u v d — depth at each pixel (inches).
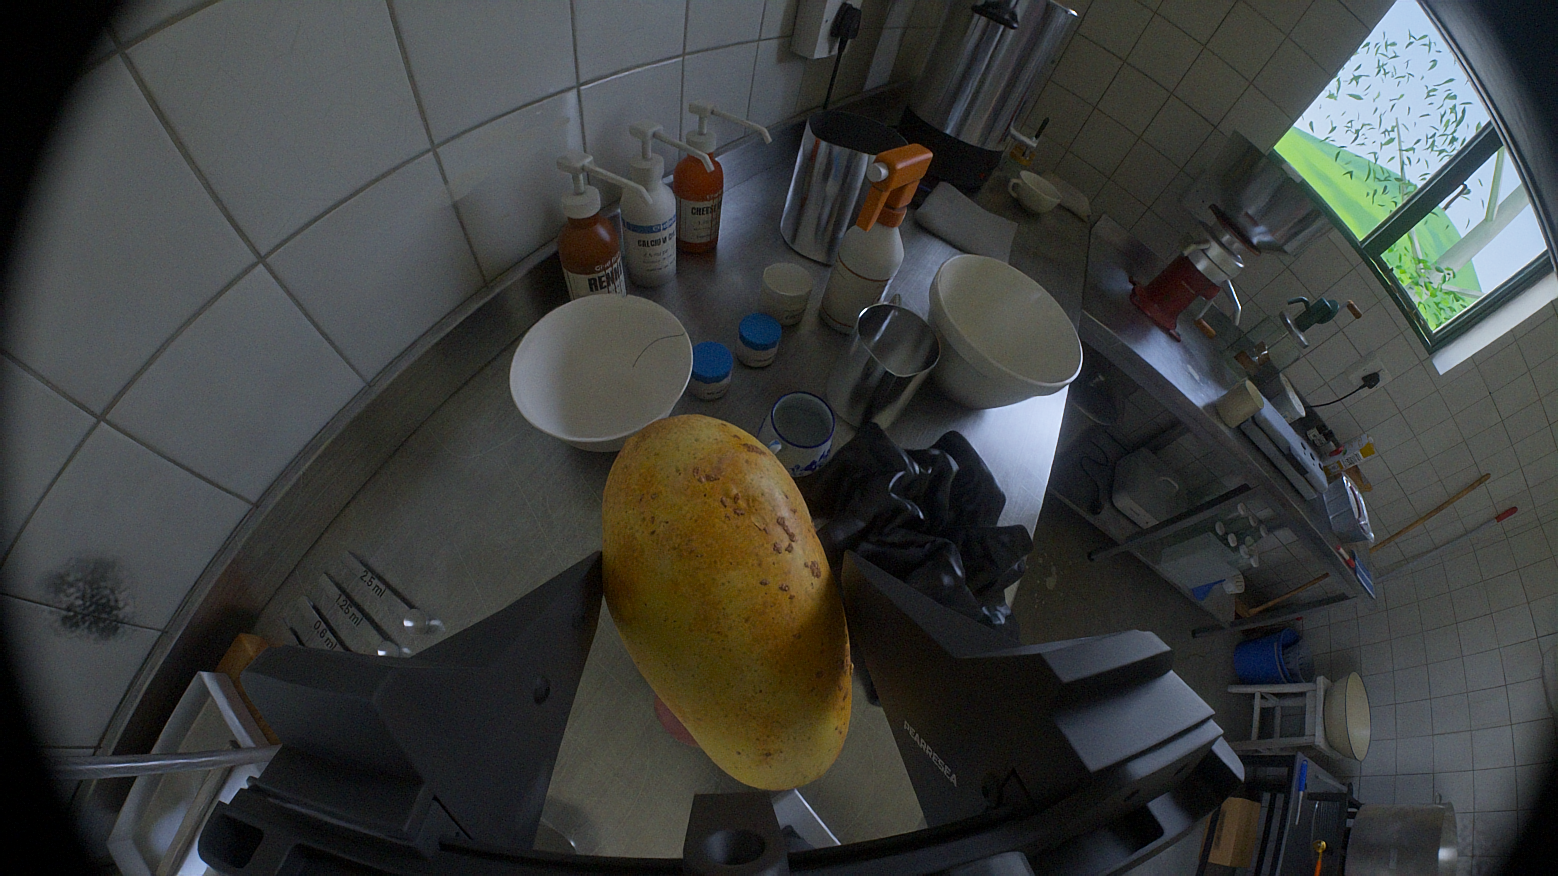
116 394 3.70
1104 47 28.85
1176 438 54.15
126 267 3.12
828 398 17.94
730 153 21.38
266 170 5.27
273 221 6.10
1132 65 28.62
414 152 8.68
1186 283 33.03
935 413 19.07
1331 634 47.73
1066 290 27.26
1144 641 2.13
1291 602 59.85
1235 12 19.00
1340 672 42.42
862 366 15.12
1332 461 35.60
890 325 16.93
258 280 6.43
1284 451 31.06
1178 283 33.69
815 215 19.73
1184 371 34.69
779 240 22.36
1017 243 28.58
